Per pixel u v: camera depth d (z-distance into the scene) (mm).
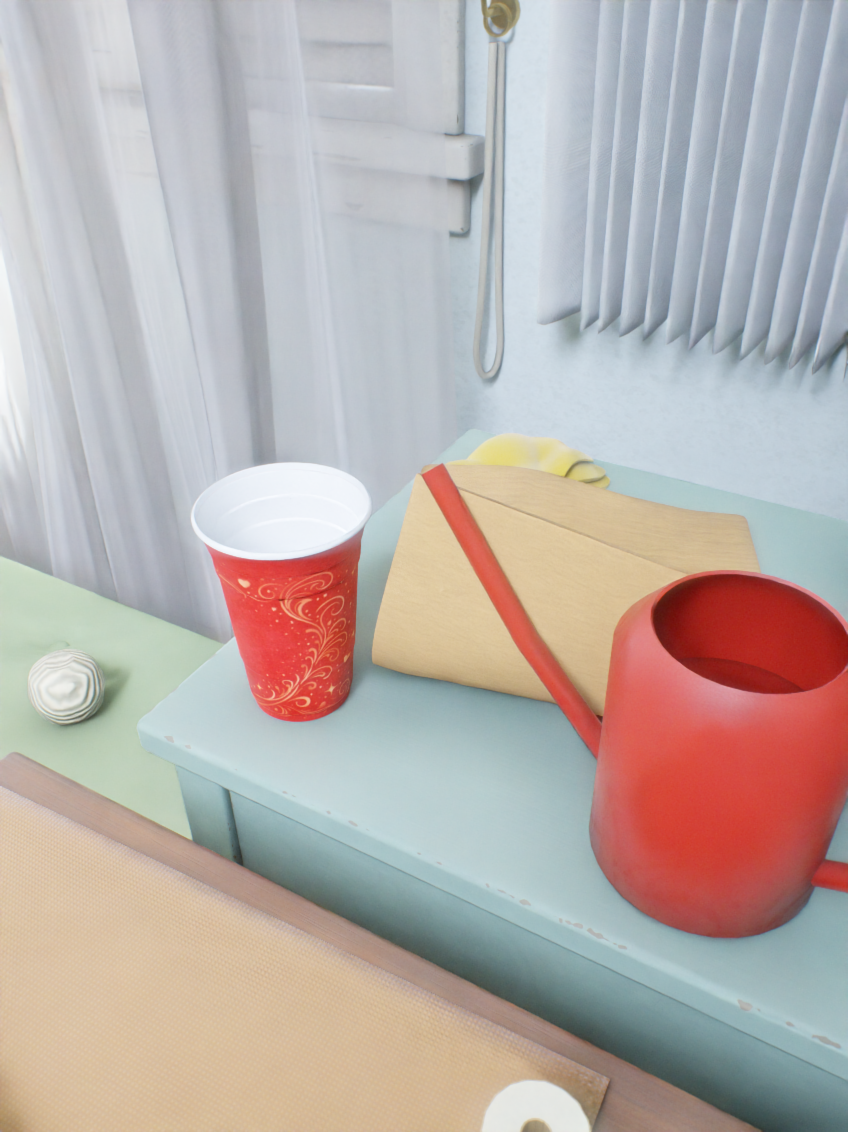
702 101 746
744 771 318
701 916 365
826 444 930
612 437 1042
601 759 378
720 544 589
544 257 870
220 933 355
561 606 422
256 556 398
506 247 990
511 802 431
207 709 481
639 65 782
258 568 405
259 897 368
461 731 467
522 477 603
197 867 380
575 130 819
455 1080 310
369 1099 306
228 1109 304
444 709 480
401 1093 307
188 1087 310
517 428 1097
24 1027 327
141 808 784
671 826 346
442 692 490
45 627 976
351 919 495
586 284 870
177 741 465
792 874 354
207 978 340
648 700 330
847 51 714
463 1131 298
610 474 667
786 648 389
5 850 386
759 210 804
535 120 909
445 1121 300
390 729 469
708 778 325
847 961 366
